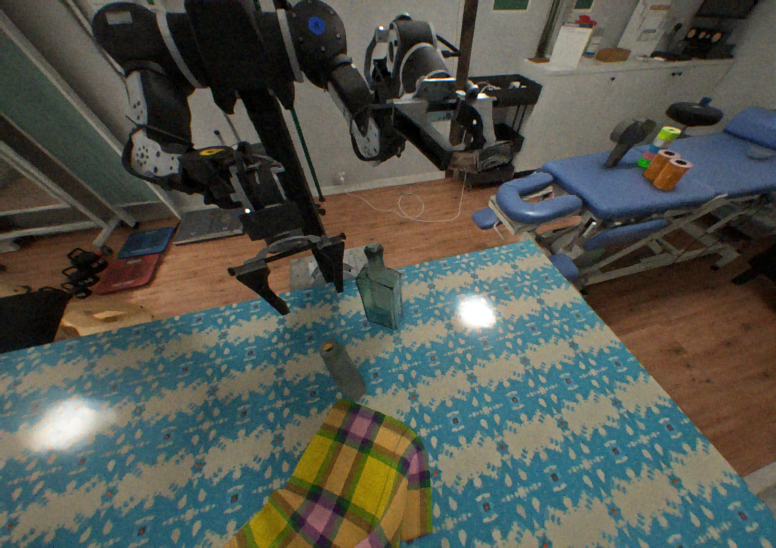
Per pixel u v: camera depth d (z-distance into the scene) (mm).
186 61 424
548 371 497
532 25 1729
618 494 380
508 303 598
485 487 384
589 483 388
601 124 2082
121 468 393
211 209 2019
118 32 389
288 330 547
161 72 414
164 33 399
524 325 561
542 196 1280
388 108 274
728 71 2033
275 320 562
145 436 420
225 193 381
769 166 1191
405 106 266
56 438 417
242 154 303
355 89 480
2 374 481
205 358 505
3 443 412
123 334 536
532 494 379
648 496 379
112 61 1330
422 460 399
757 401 1193
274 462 400
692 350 1352
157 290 1563
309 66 475
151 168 383
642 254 1649
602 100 1917
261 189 348
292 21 439
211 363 499
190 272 1659
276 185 354
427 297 606
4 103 1273
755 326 1449
